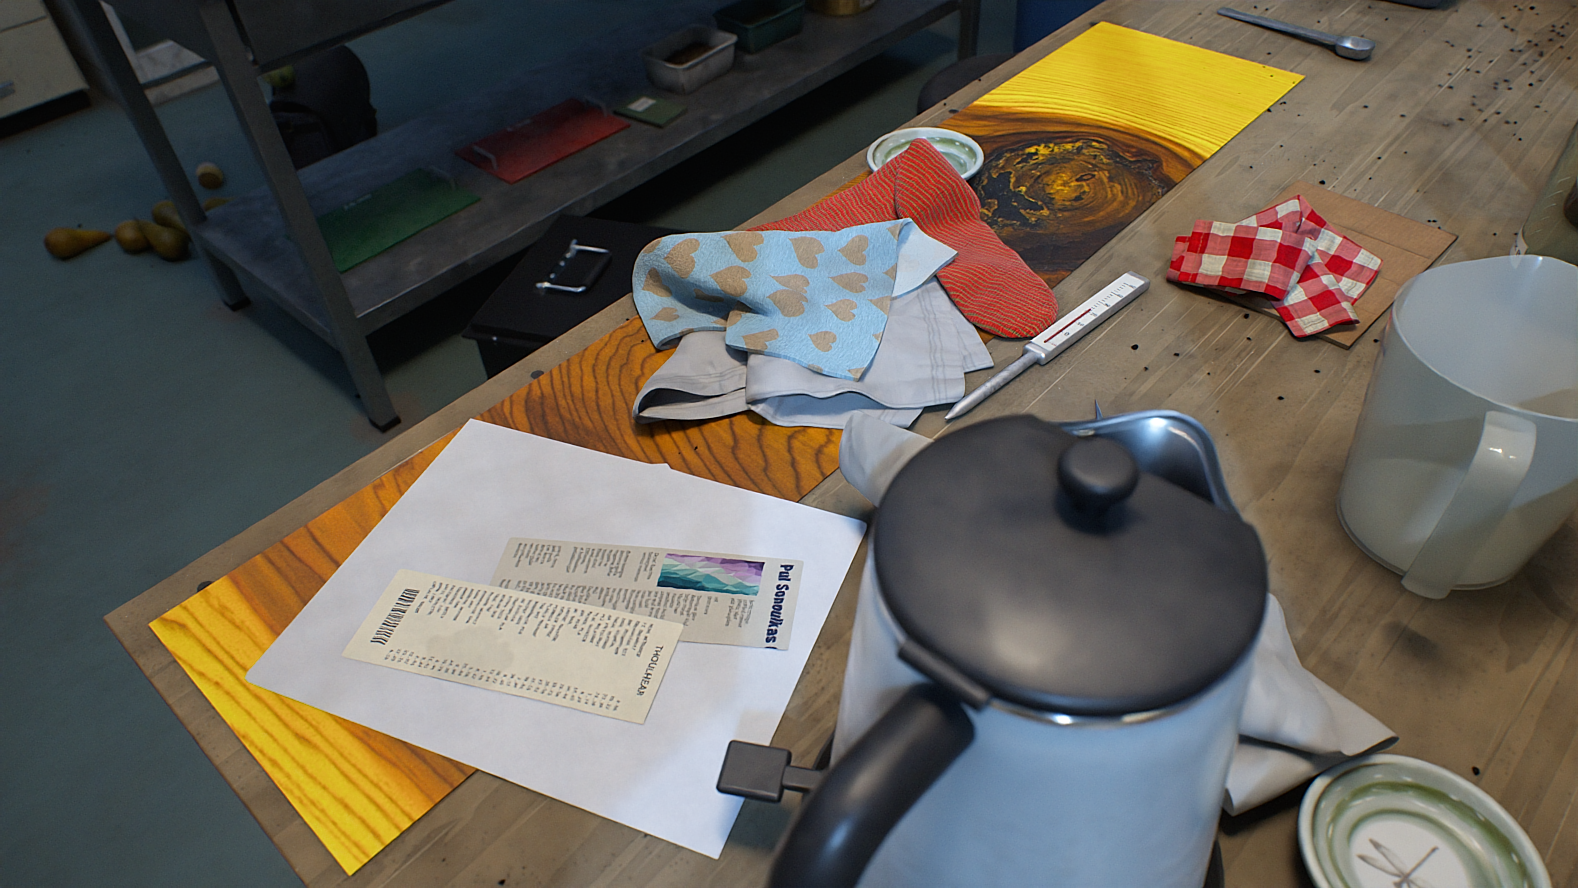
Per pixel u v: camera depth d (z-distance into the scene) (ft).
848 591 1.921
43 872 4.722
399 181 7.527
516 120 8.156
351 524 2.096
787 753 1.545
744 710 1.750
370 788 1.681
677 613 1.895
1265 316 2.431
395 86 10.367
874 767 0.925
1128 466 1.014
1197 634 0.957
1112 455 1.025
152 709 5.313
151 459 6.650
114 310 7.847
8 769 5.107
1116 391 2.273
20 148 9.810
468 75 10.466
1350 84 3.216
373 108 10.044
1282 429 2.165
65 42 10.551
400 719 1.767
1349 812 1.542
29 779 5.062
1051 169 2.937
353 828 1.633
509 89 8.552
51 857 4.772
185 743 5.162
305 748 1.738
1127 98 3.213
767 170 8.846
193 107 10.253
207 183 9.029
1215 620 0.967
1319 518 1.990
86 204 9.001
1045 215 2.772
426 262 6.798
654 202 8.568
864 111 9.513
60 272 8.256
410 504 2.125
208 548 6.081
